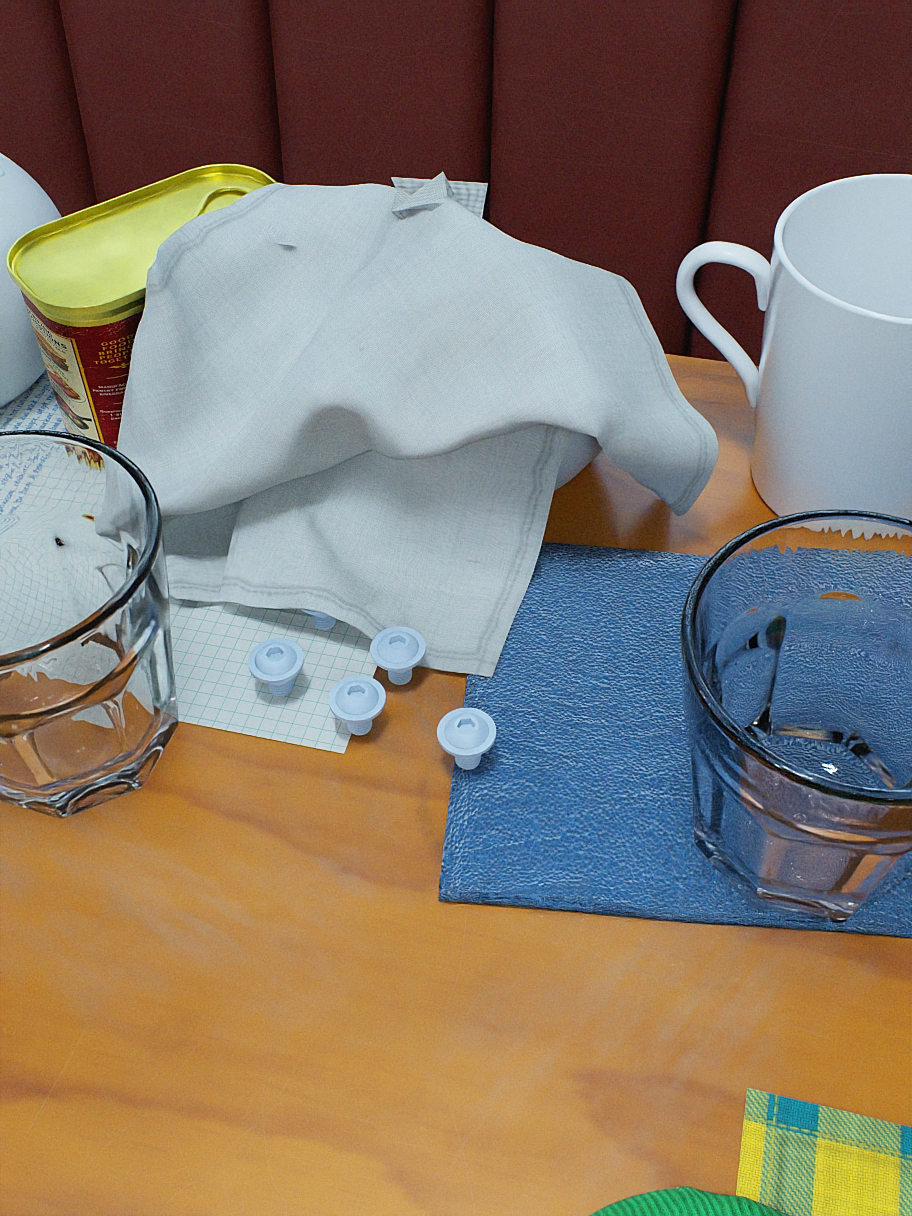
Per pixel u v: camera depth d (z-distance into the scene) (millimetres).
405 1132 335
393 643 423
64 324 443
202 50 898
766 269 439
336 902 379
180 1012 358
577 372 398
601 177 885
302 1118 338
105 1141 335
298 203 465
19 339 492
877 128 821
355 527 457
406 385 414
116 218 475
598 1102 339
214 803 403
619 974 362
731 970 362
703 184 883
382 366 415
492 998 358
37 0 911
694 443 424
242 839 394
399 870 386
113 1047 352
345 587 438
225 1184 328
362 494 455
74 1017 358
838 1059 345
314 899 380
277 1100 341
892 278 470
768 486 475
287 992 361
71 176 994
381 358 415
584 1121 336
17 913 379
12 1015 358
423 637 441
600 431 397
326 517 458
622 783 400
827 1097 339
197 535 476
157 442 448
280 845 392
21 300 484
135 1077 346
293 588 437
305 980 363
